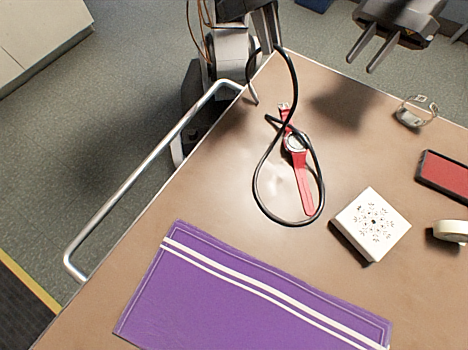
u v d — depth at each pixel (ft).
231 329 1.061
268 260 1.190
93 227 1.303
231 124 1.534
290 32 5.505
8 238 3.542
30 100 4.634
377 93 1.648
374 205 1.207
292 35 5.462
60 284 3.287
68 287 3.272
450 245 1.225
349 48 5.290
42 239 3.538
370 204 1.209
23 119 4.445
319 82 1.688
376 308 1.105
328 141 1.484
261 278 1.145
